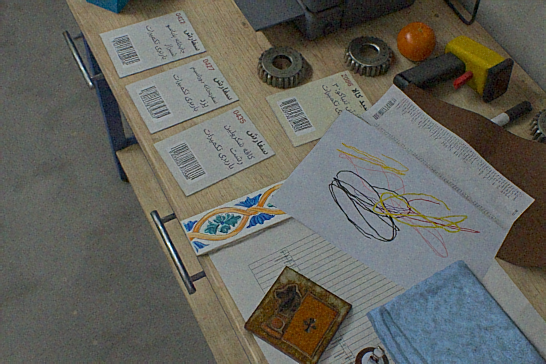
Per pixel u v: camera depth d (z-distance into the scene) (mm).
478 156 987
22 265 1796
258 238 901
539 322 852
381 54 1076
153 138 987
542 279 887
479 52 1030
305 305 839
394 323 824
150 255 1830
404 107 1029
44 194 1922
